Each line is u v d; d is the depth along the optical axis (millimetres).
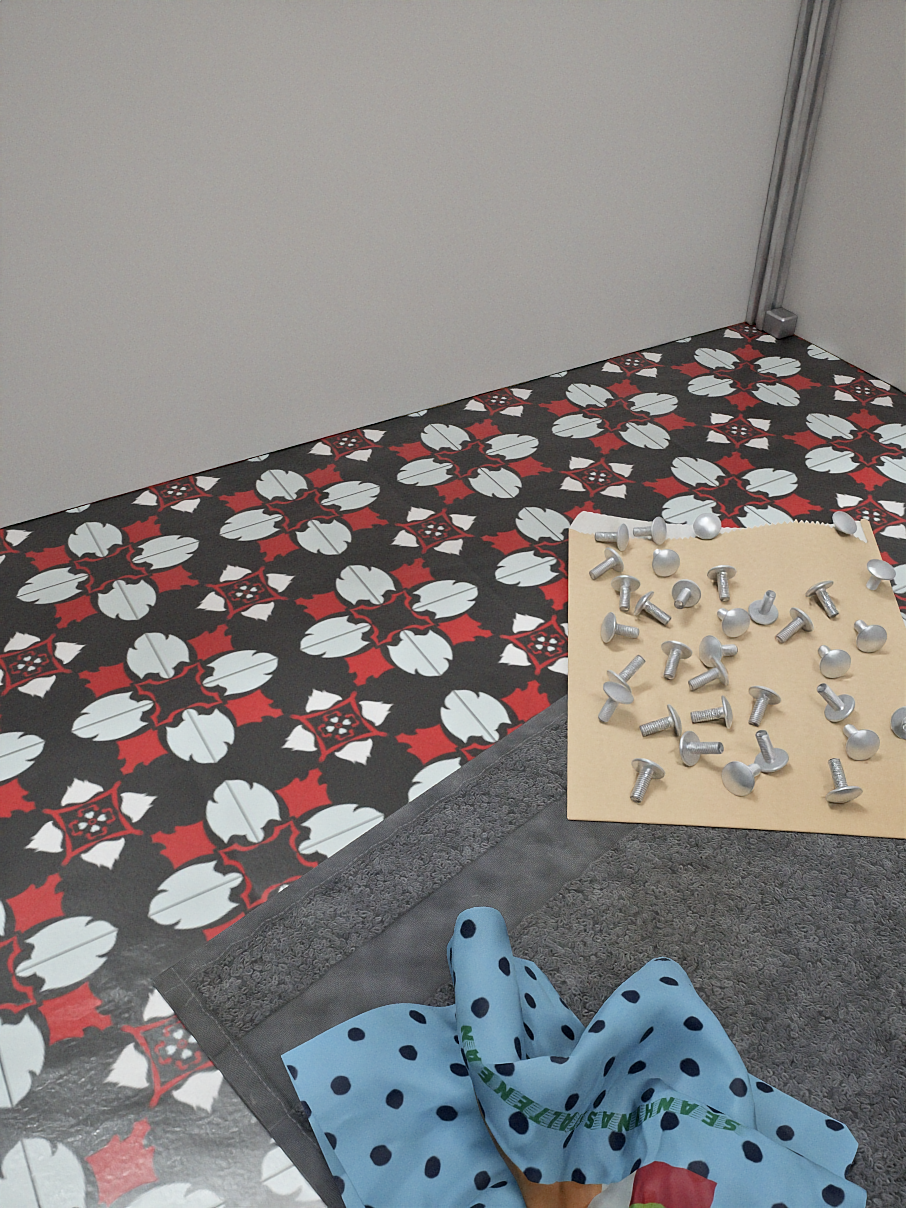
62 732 523
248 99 589
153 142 577
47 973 420
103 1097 381
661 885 447
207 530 656
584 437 742
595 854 460
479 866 455
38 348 608
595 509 673
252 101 591
